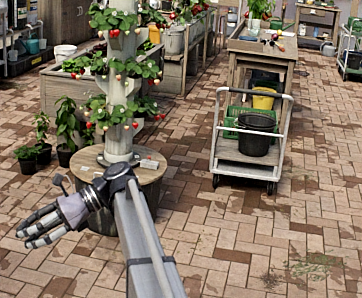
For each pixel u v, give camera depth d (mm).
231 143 3560
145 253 793
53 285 2370
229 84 4112
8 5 5880
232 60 4029
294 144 4384
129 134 2775
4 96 5092
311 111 5349
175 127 4568
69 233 2818
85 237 2795
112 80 2626
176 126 4595
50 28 7009
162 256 772
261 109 3808
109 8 2453
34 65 6250
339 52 7315
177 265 2615
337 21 8376
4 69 5673
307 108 5436
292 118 5072
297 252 2794
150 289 697
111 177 1048
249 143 3316
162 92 5566
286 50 4114
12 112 4643
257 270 2615
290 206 3316
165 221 3028
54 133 4222
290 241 2901
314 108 5467
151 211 2870
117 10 2472
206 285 2473
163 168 2851
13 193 3192
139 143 4157
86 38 8072
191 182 3548
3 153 3763
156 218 3053
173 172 3680
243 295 2411
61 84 3616
